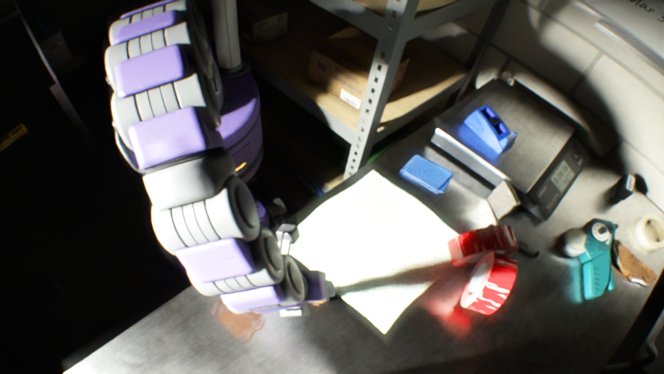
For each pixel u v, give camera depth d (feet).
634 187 3.352
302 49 3.883
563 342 2.545
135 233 5.680
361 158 3.634
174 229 1.257
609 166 3.445
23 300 4.846
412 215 2.978
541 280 2.794
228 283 1.378
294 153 4.719
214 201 1.248
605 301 2.732
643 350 2.580
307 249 2.770
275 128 4.878
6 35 3.387
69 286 5.104
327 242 2.811
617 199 3.159
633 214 3.188
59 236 5.478
